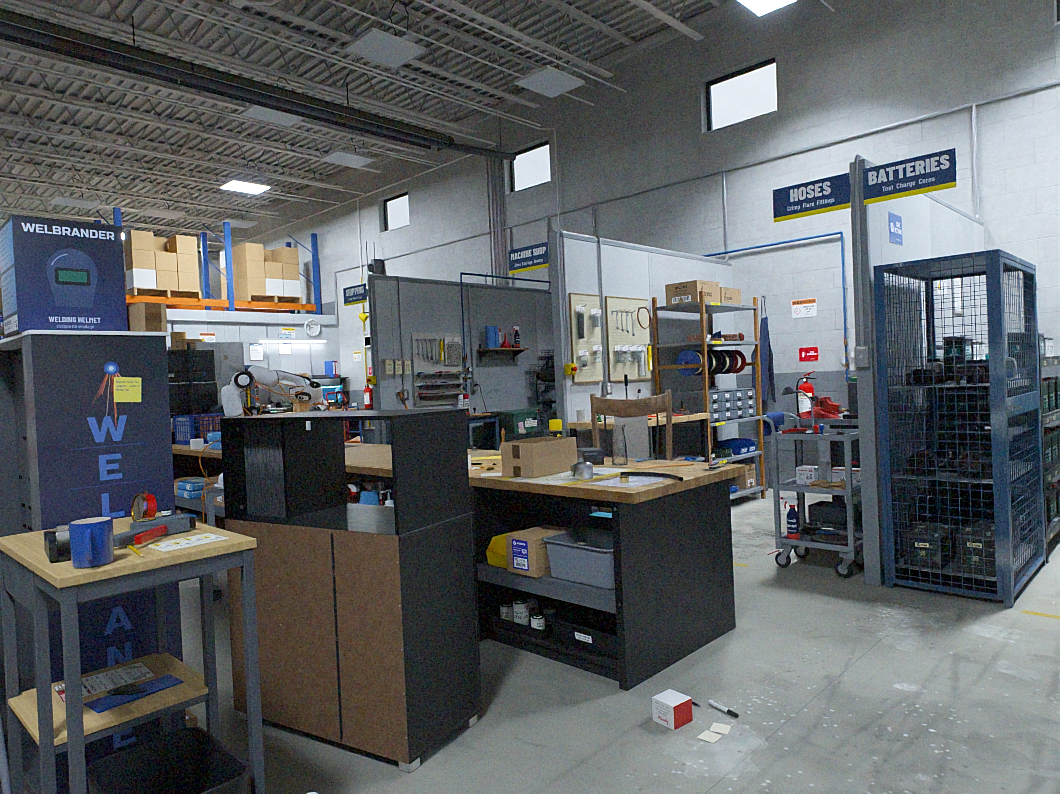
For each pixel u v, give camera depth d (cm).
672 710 248.8
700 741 240.5
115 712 176.5
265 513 273.2
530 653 323.7
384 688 231.8
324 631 245.4
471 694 257.4
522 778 223.0
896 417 425.5
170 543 169.4
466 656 255.5
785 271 717.3
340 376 1303.8
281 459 267.4
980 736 236.5
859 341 400.6
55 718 174.9
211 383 718.5
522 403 892.0
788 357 718.9
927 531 397.5
